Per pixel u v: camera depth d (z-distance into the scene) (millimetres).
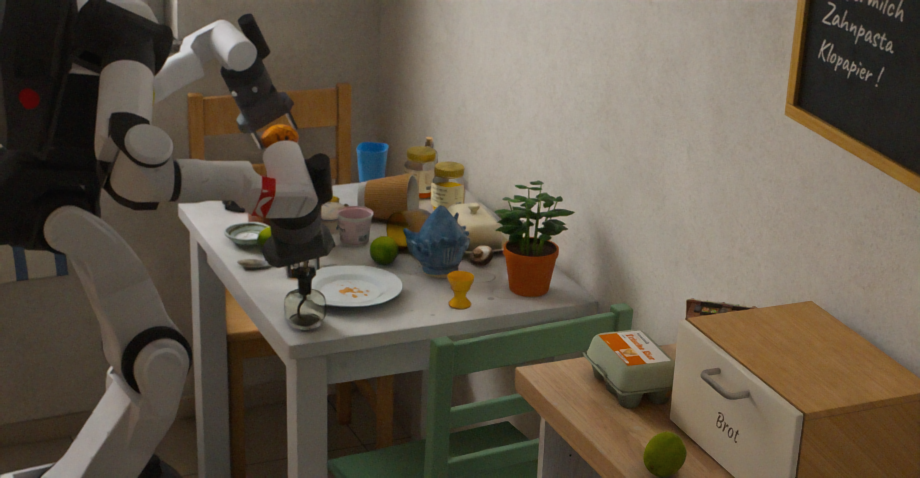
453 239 3480
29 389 4292
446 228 3511
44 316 4228
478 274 3590
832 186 2784
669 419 2813
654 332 3365
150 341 3432
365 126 4431
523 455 3225
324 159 2994
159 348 3433
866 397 2552
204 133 4096
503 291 3527
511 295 3514
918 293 2640
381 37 4333
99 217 3282
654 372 2813
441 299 3467
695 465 2691
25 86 3035
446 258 3513
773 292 2984
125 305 3390
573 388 2876
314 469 3399
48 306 4222
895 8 2554
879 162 2639
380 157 3884
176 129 4186
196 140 4087
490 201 3918
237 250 3592
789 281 2936
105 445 3494
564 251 3639
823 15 2710
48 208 3204
